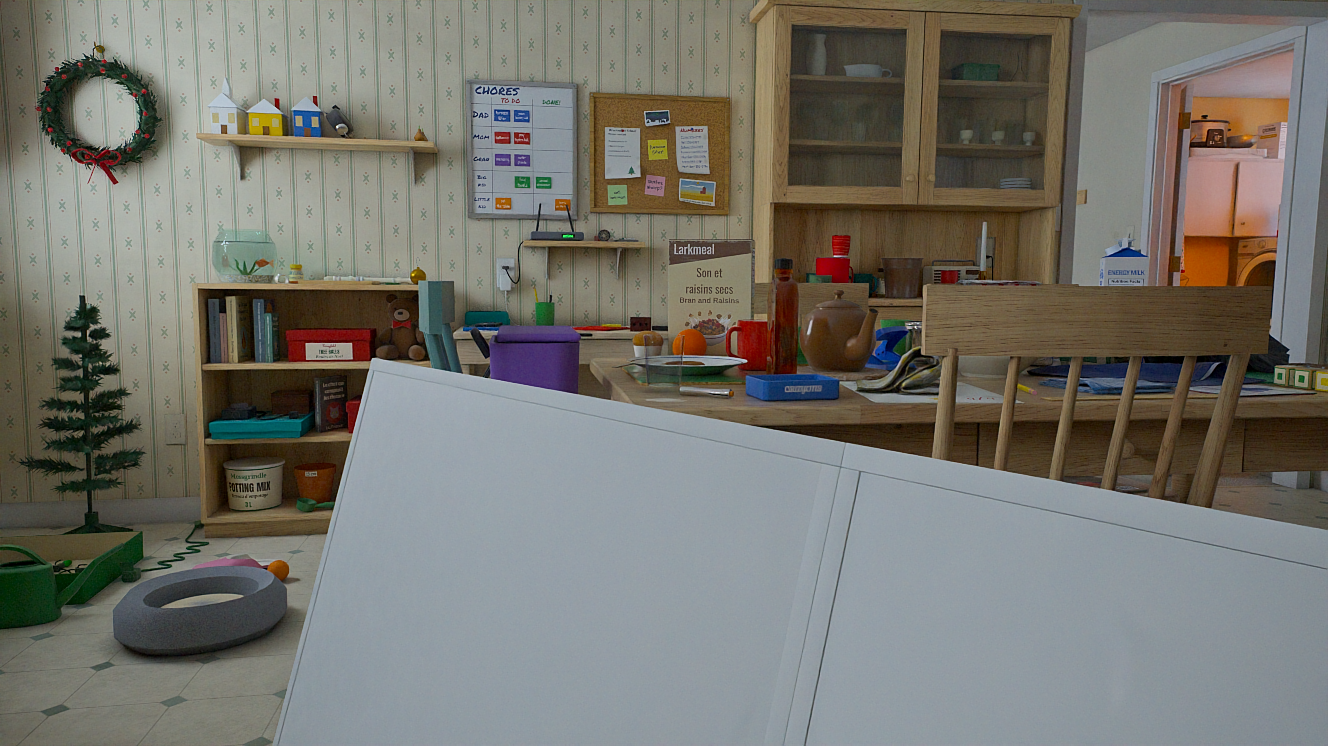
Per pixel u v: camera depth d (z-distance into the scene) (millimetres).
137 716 2030
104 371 3299
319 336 3440
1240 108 7597
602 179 3741
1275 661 383
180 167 3510
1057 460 1134
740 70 3792
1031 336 1082
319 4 3529
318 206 3595
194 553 3206
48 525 3554
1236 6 4082
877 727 513
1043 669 452
